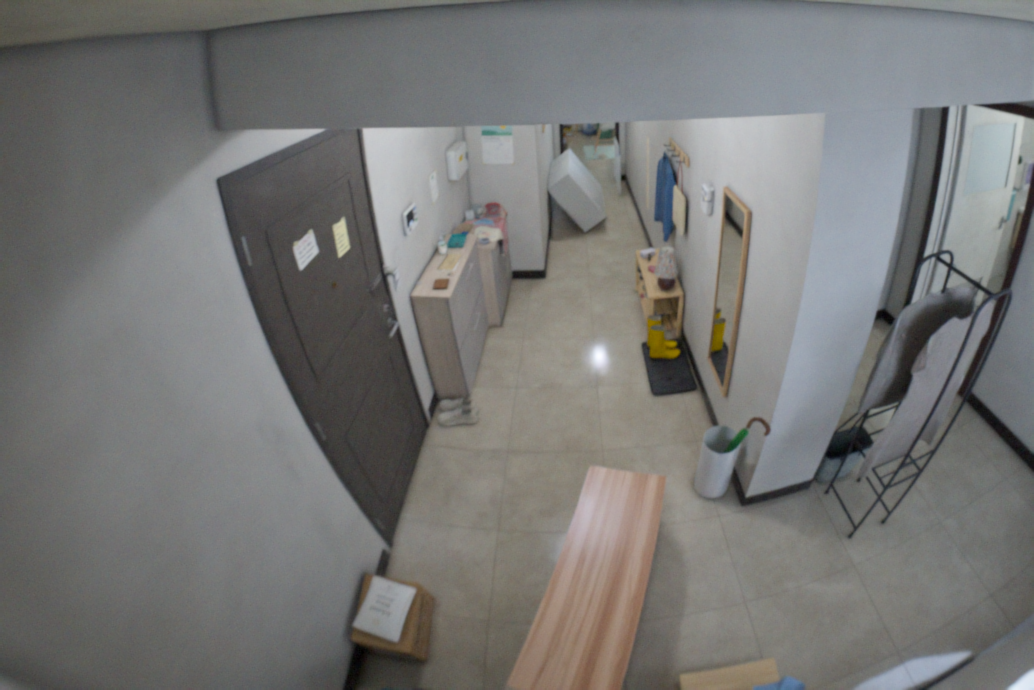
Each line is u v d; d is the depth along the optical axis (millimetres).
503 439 2253
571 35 1018
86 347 372
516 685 488
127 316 533
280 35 971
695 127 2959
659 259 3262
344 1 710
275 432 946
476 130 4047
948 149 2584
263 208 1192
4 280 216
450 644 790
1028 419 1289
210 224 924
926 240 2703
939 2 807
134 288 583
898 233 3008
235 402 819
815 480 1728
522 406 2563
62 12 242
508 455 2123
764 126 1823
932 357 1137
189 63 881
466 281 2862
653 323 3113
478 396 2633
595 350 3186
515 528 1587
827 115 1328
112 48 593
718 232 2461
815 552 1232
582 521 1314
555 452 2167
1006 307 1031
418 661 652
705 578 1225
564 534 1565
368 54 995
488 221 3841
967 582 636
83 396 308
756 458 1627
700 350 2754
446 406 2449
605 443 2241
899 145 1365
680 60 1041
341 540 992
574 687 496
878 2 948
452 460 2035
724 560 1321
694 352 2908
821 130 1351
